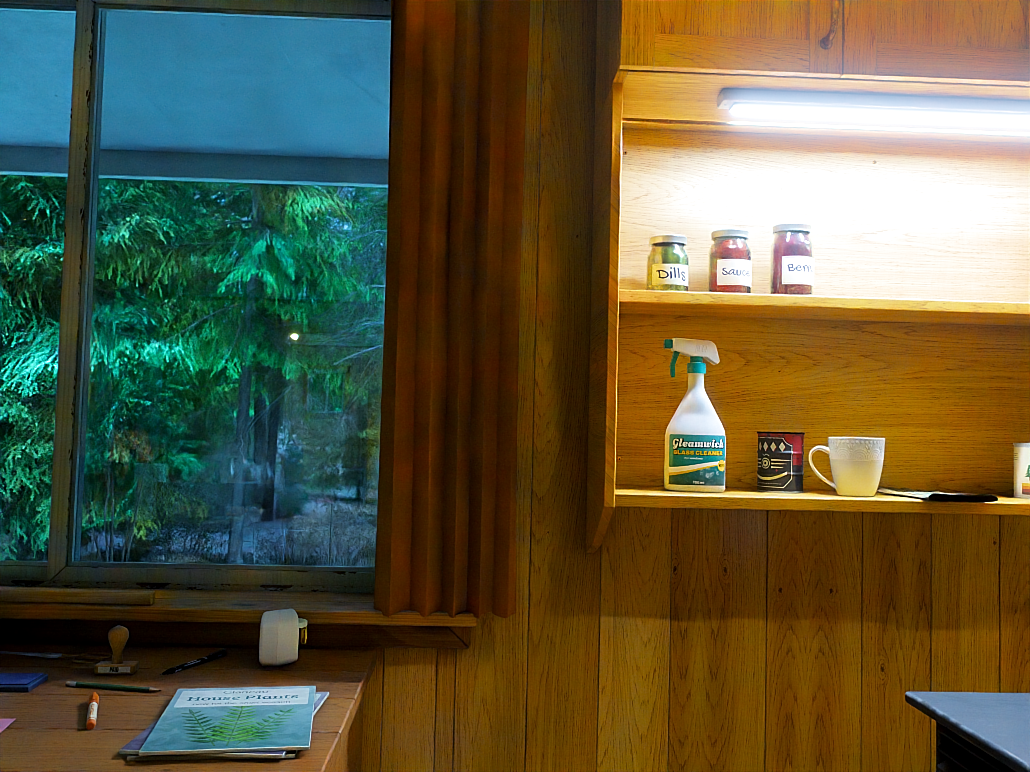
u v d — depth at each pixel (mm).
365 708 1735
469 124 1708
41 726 1238
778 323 1792
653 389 1776
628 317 1781
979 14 1537
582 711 1751
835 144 1815
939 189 1819
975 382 1802
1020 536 1802
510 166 1713
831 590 1782
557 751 1745
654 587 1768
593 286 1753
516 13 1726
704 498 1541
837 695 1772
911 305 1642
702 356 1636
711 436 1613
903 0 1533
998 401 1802
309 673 1536
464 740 1739
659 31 1513
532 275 1789
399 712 1737
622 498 1536
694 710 1760
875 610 1783
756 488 1775
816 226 1805
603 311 1604
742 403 1782
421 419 1682
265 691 1374
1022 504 1563
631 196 1793
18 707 1317
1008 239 1820
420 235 1706
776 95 1582
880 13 1530
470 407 1699
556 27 1816
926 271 1810
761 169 1807
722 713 1761
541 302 1787
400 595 1663
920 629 1785
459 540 1667
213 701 1319
